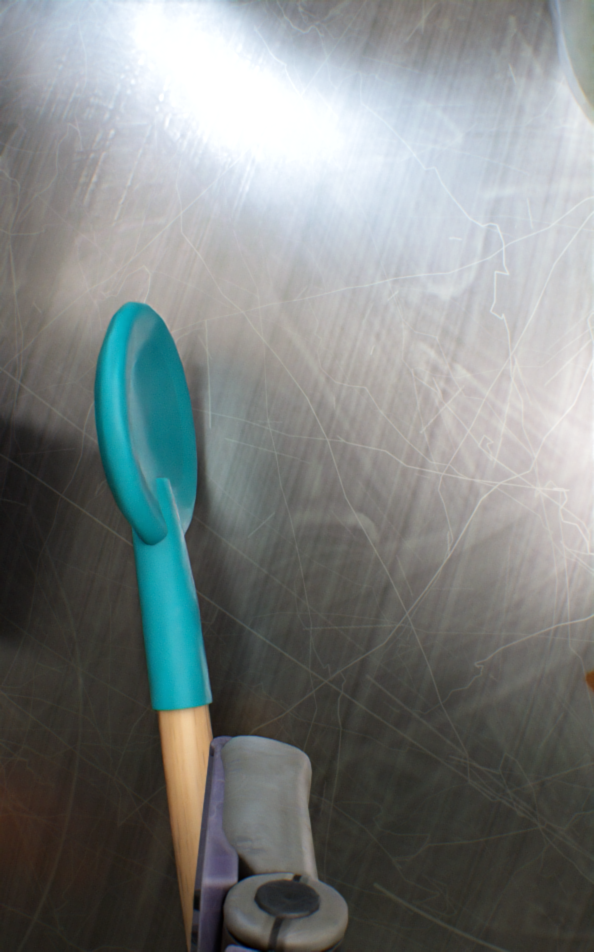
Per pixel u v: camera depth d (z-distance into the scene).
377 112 0.250
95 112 0.278
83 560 0.256
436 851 0.217
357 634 0.231
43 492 0.263
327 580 0.235
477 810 0.216
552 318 0.228
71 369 0.266
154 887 0.237
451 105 0.243
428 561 0.228
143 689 0.245
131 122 0.273
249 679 0.237
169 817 0.238
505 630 0.221
